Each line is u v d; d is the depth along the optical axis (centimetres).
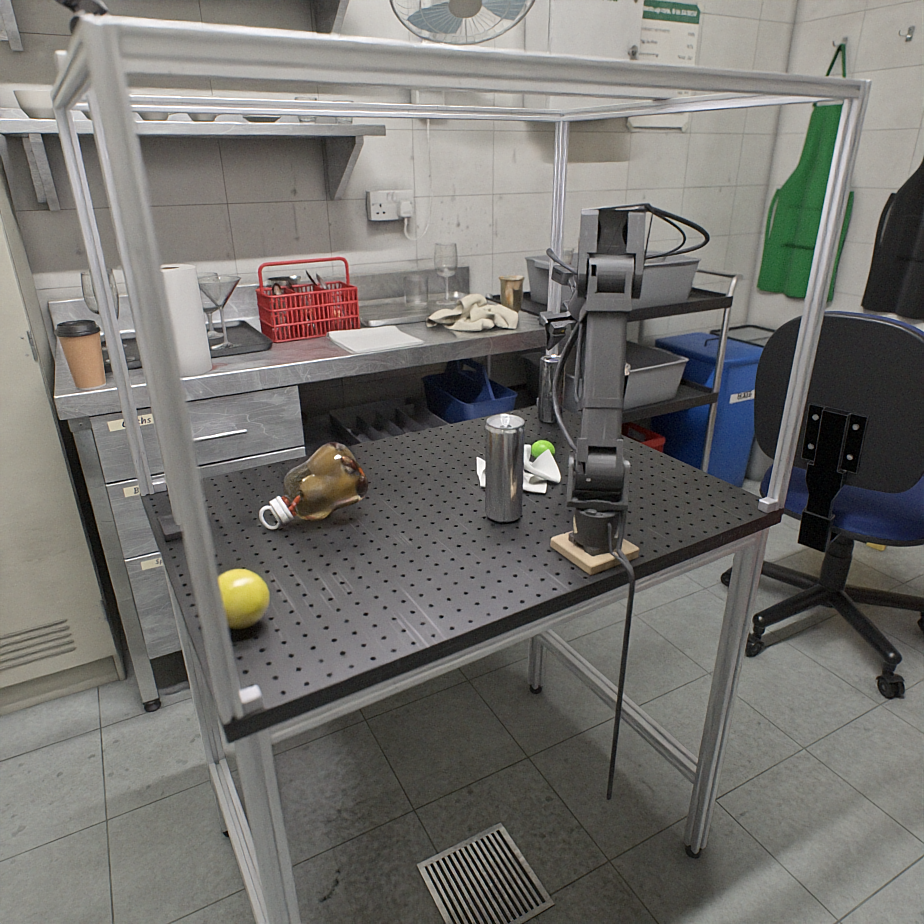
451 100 218.0
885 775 156.9
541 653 177.1
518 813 148.6
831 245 89.8
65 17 166.0
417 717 174.5
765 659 193.5
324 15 184.3
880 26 245.0
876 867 136.7
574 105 221.7
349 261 220.7
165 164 186.8
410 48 53.5
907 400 146.9
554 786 154.9
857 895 131.5
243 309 207.4
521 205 243.2
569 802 151.1
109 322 101.3
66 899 132.1
